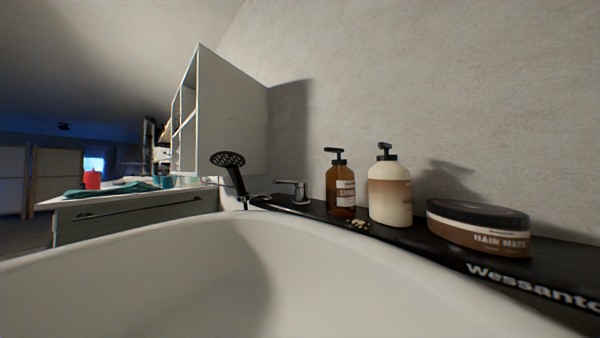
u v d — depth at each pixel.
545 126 0.182
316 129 0.425
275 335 0.152
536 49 0.188
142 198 0.667
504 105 0.204
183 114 0.553
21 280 0.122
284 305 0.178
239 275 0.218
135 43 0.996
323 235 0.178
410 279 0.109
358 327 0.131
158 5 0.767
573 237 0.169
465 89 0.229
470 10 0.227
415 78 0.271
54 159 2.192
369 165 0.324
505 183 0.202
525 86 0.193
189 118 0.438
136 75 1.332
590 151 0.164
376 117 0.316
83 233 0.536
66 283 0.138
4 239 1.404
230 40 0.874
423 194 0.260
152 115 2.309
